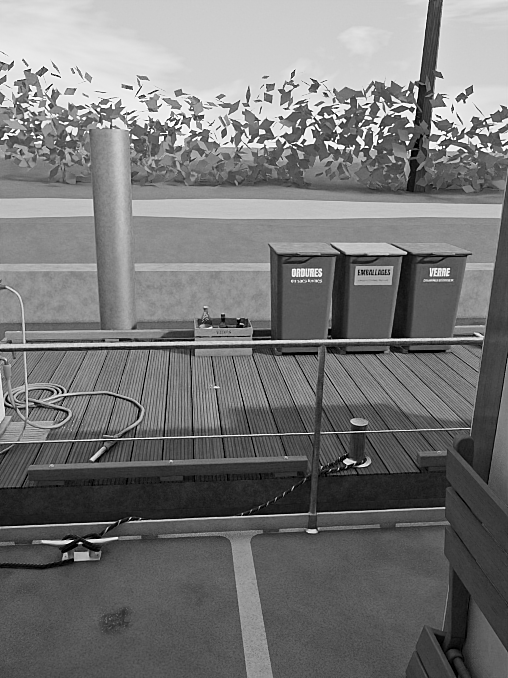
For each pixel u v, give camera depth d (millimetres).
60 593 1894
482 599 888
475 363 4076
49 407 3263
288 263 3924
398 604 1872
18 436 2918
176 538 2174
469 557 930
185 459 2735
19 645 1693
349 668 1635
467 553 939
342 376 3795
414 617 1820
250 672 1618
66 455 2753
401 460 2759
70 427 3032
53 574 1978
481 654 1014
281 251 3902
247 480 2588
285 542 2162
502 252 930
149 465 2523
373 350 4195
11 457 2726
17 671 1608
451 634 1063
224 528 2193
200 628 1764
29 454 2756
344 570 2021
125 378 3699
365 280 4014
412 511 2254
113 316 4435
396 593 1919
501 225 931
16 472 2600
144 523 2153
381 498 2685
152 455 2766
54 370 3813
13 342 4339
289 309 4031
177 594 1898
